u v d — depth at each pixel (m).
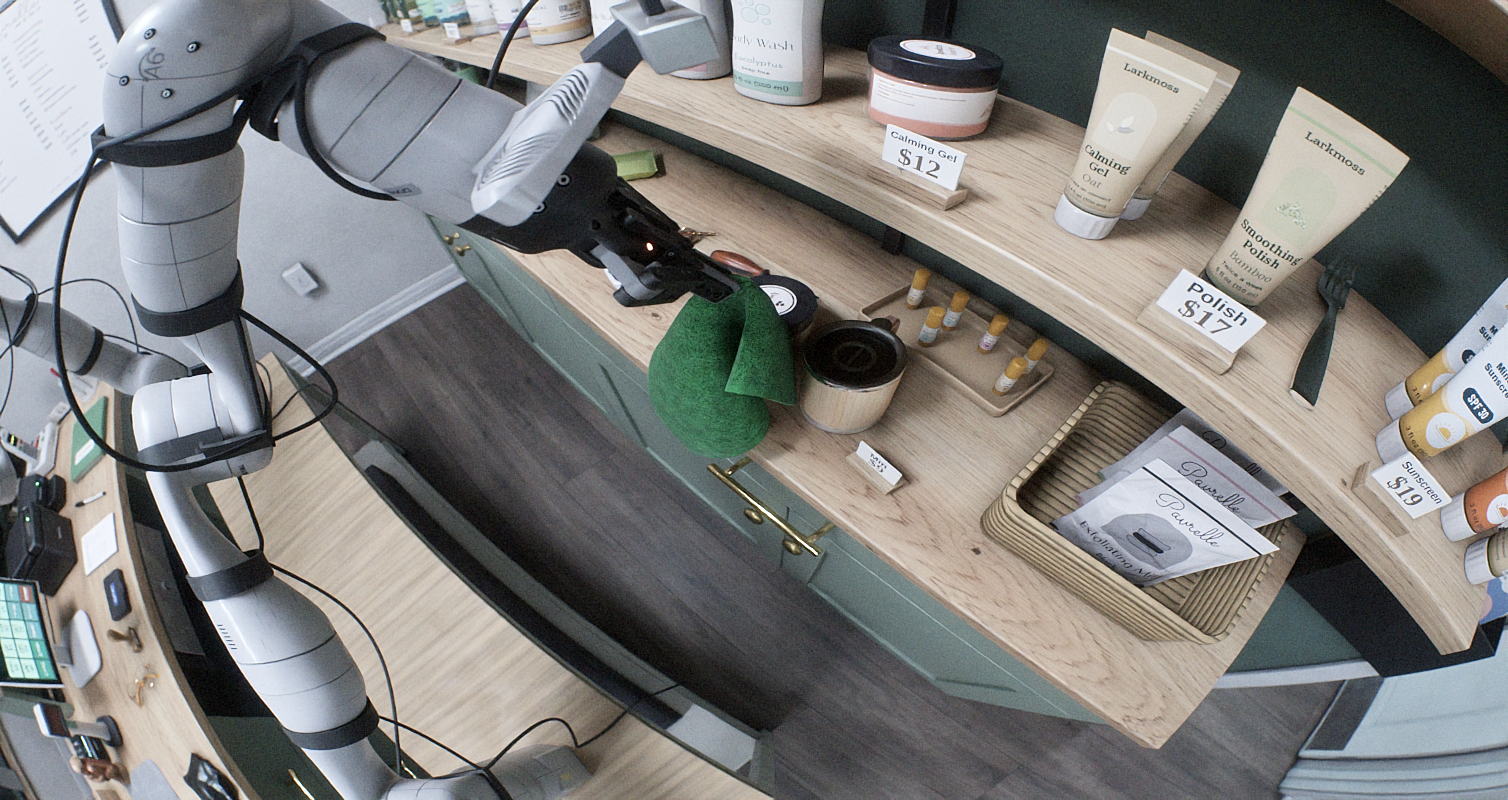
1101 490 0.456
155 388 0.240
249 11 0.092
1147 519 0.367
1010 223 0.291
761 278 0.583
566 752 0.537
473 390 1.600
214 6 0.076
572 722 0.578
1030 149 0.345
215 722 0.428
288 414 0.850
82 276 0.760
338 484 0.771
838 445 0.550
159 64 0.078
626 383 0.880
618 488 1.419
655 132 0.892
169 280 0.166
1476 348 0.138
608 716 0.586
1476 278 0.175
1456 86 0.095
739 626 1.212
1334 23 0.145
